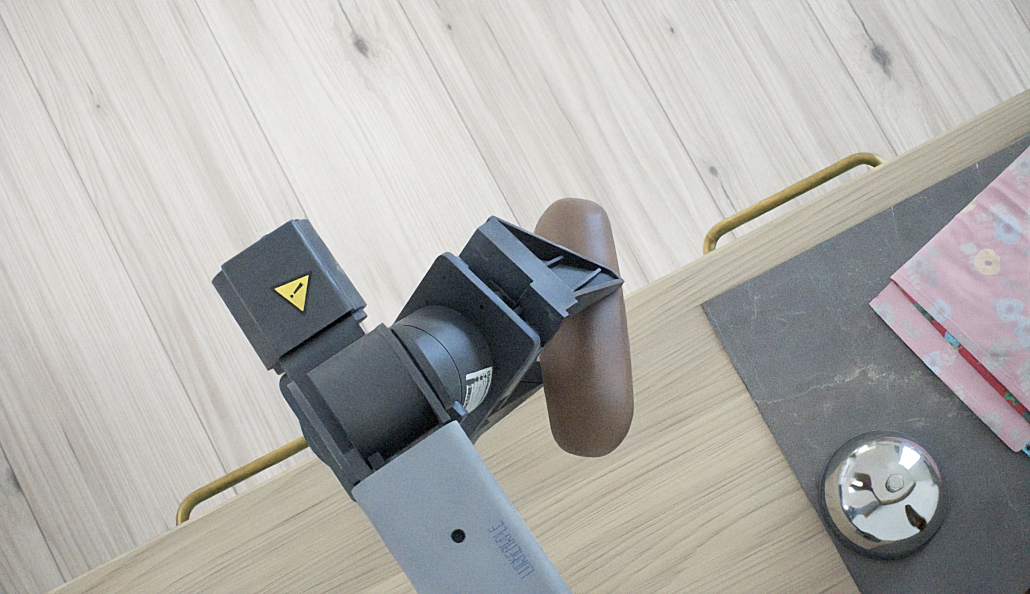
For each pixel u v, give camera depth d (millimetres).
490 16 2402
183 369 2320
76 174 2370
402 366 1062
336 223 2353
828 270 1529
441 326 1201
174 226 2355
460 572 1051
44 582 2271
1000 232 1528
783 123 2369
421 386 1060
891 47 2387
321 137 2375
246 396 2312
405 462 1055
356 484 1059
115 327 2331
